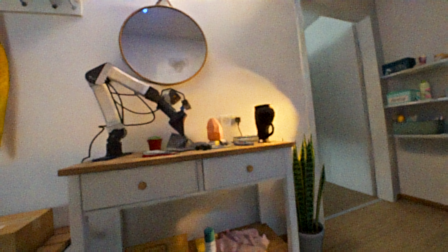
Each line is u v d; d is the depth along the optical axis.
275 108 1.207
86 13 0.882
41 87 0.801
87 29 0.879
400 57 1.520
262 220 1.050
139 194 0.572
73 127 0.833
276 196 1.161
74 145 0.829
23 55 0.785
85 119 0.851
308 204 0.971
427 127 1.259
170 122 0.762
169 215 0.944
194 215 0.986
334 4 1.459
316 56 2.274
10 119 0.755
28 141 0.771
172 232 0.942
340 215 1.413
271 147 0.723
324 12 1.526
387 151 1.554
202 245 0.876
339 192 1.878
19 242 0.534
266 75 1.203
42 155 0.785
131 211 0.887
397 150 1.599
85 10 0.881
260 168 0.720
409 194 1.522
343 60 1.902
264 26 1.228
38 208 0.765
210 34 1.094
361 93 1.737
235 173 0.684
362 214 1.390
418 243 0.992
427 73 1.349
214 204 1.026
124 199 0.557
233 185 0.682
